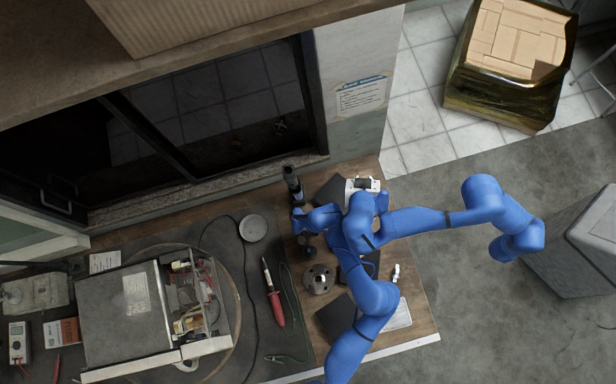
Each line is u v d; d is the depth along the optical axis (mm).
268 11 450
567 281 2155
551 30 2334
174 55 461
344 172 1766
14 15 506
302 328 1613
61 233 1594
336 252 1266
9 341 1670
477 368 2320
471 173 2623
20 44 491
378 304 1112
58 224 1572
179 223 1778
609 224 1737
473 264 2476
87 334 1391
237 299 1625
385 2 461
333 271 1663
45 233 1621
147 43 443
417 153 2692
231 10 434
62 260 1668
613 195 1823
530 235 1304
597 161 2558
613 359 2244
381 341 1575
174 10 411
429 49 2882
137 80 474
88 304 1418
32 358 1680
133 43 437
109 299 1416
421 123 2743
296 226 1503
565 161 2581
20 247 1689
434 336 1556
